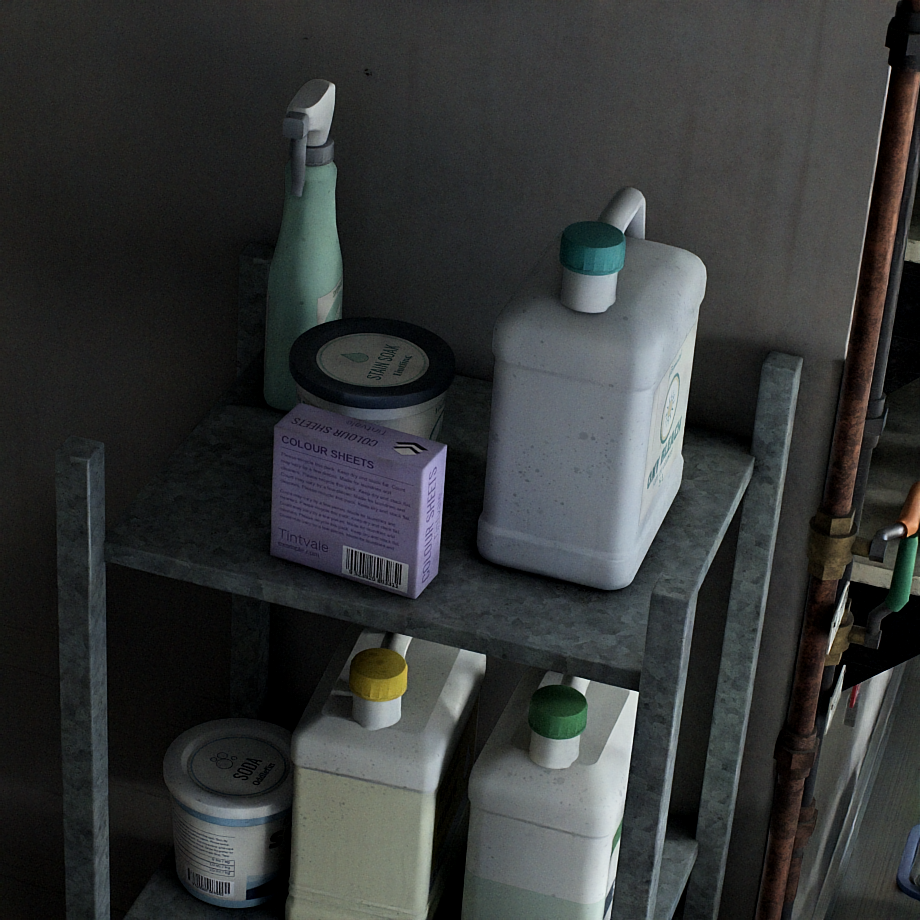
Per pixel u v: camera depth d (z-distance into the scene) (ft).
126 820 9.044
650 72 7.065
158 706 8.740
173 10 7.439
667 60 7.032
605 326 6.401
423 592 6.691
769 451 7.365
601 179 7.268
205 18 7.419
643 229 6.786
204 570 6.737
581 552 6.683
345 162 7.502
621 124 7.167
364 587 6.693
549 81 7.173
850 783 11.270
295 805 7.371
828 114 6.959
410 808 7.264
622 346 6.371
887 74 6.851
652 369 6.392
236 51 7.439
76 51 7.607
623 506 6.594
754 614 7.646
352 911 7.509
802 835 7.265
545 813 7.134
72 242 7.939
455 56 7.227
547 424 6.538
